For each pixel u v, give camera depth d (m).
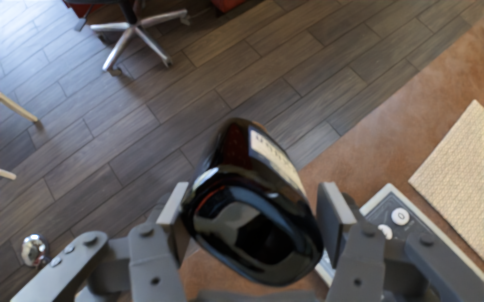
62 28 1.528
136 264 0.073
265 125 1.304
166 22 1.508
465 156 0.304
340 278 0.067
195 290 0.270
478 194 0.290
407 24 1.489
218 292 0.073
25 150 1.290
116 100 1.361
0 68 1.458
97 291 0.091
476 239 0.275
